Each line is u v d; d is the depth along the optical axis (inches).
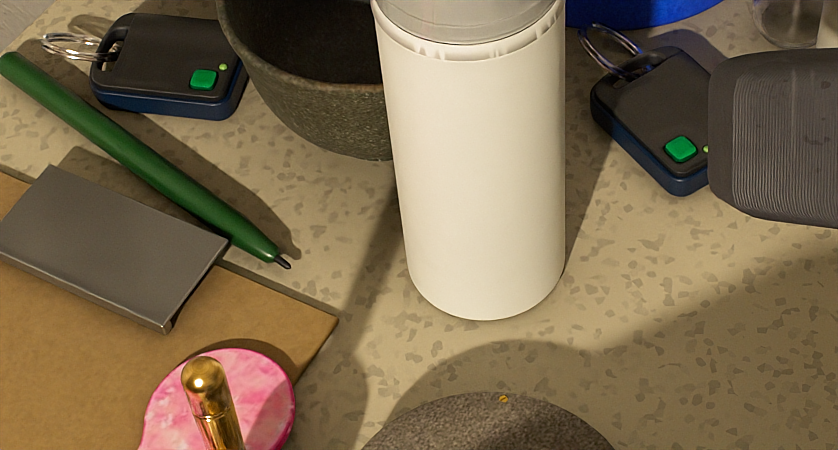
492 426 17.80
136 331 19.76
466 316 19.53
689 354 19.13
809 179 13.01
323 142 20.14
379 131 19.64
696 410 18.66
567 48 22.28
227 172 21.36
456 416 17.91
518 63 16.24
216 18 23.13
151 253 20.13
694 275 19.82
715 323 19.37
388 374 19.26
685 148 20.41
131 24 22.43
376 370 19.31
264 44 21.07
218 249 20.07
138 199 21.19
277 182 21.19
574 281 19.89
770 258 19.89
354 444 18.71
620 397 18.84
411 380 19.19
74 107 21.74
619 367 19.09
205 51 22.09
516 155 17.30
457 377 19.17
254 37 20.76
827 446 18.26
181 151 21.64
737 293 19.61
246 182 21.23
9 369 19.55
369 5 21.94
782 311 19.41
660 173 20.48
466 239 18.32
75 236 20.39
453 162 17.30
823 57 13.18
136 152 21.17
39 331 19.86
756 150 13.24
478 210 17.89
